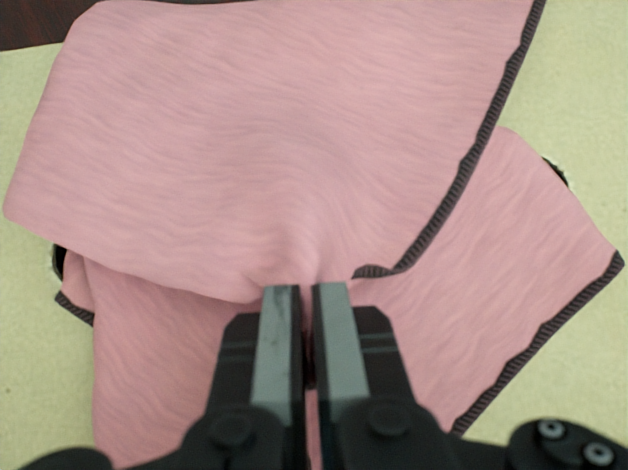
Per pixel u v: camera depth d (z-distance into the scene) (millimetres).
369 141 143
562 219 141
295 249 103
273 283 104
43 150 134
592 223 143
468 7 157
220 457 58
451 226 141
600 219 149
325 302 92
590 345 143
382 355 84
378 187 132
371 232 122
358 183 129
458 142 137
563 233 141
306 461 75
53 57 168
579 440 56
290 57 159
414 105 149
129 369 133
